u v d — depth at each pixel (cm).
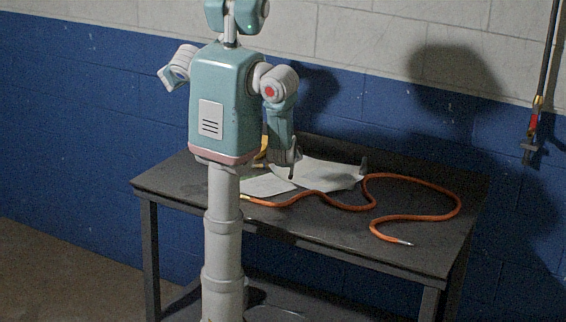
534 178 224.5
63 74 308.4
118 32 284.5
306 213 214.5
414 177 243.1
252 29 175.2
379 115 243.3
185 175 234.8
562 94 210.2
